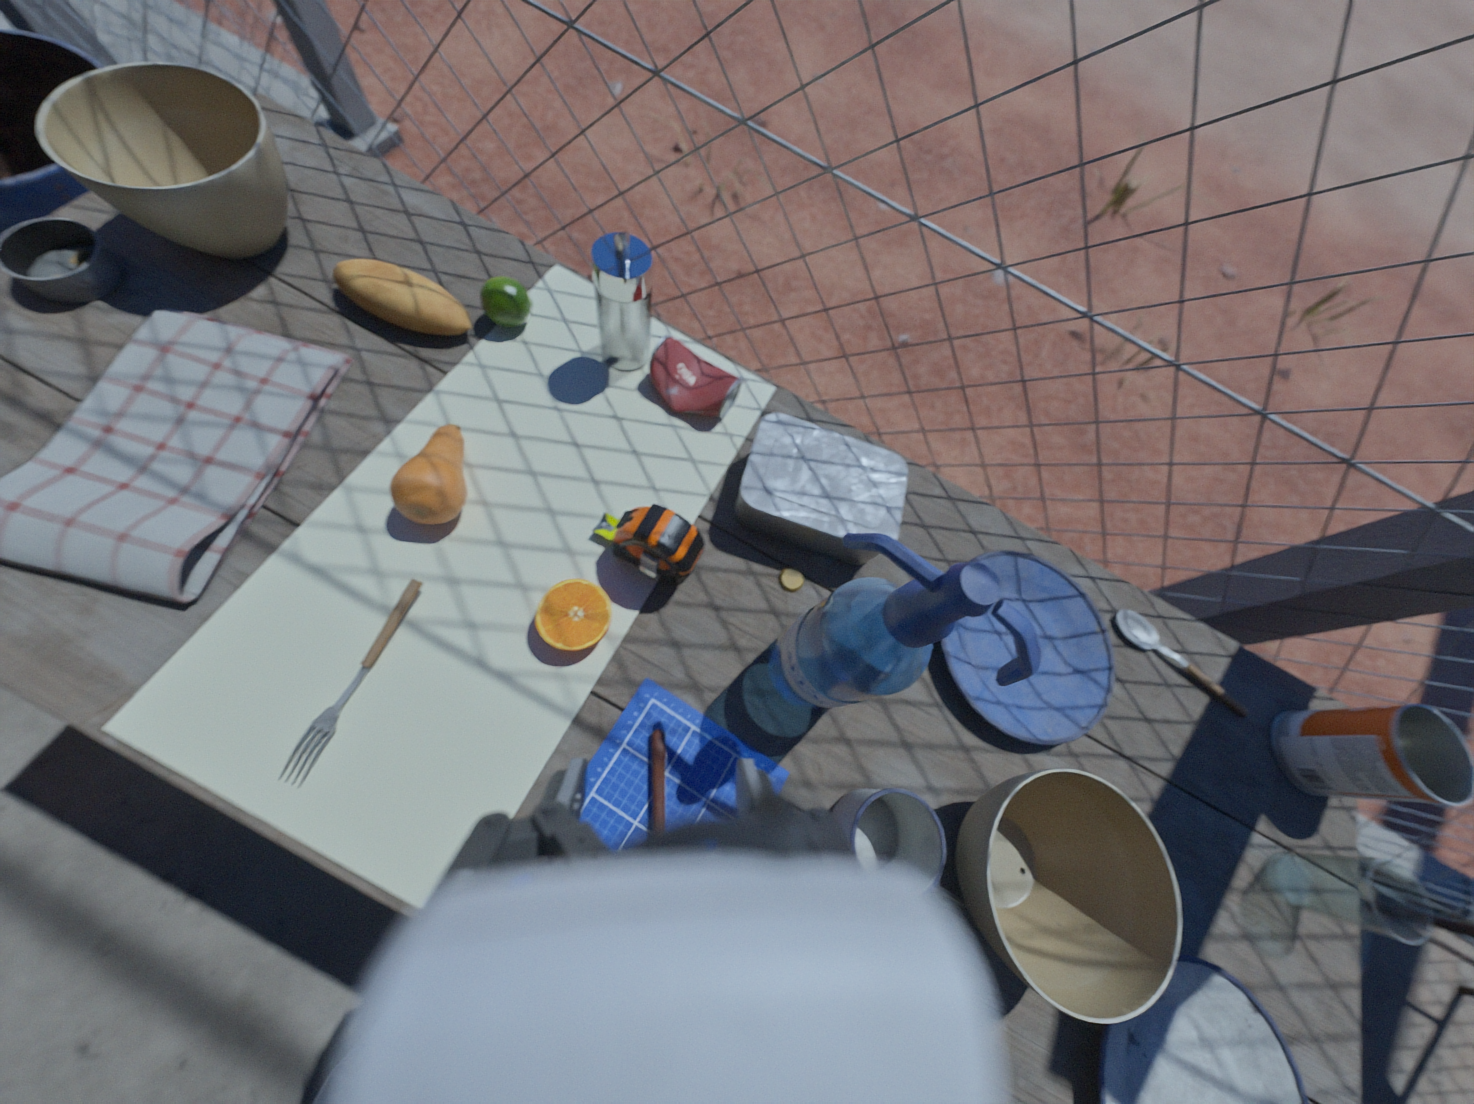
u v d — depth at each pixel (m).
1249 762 0.641
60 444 0.507
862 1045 0.051
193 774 0.444
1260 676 0.687
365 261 0.598
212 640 0.479
